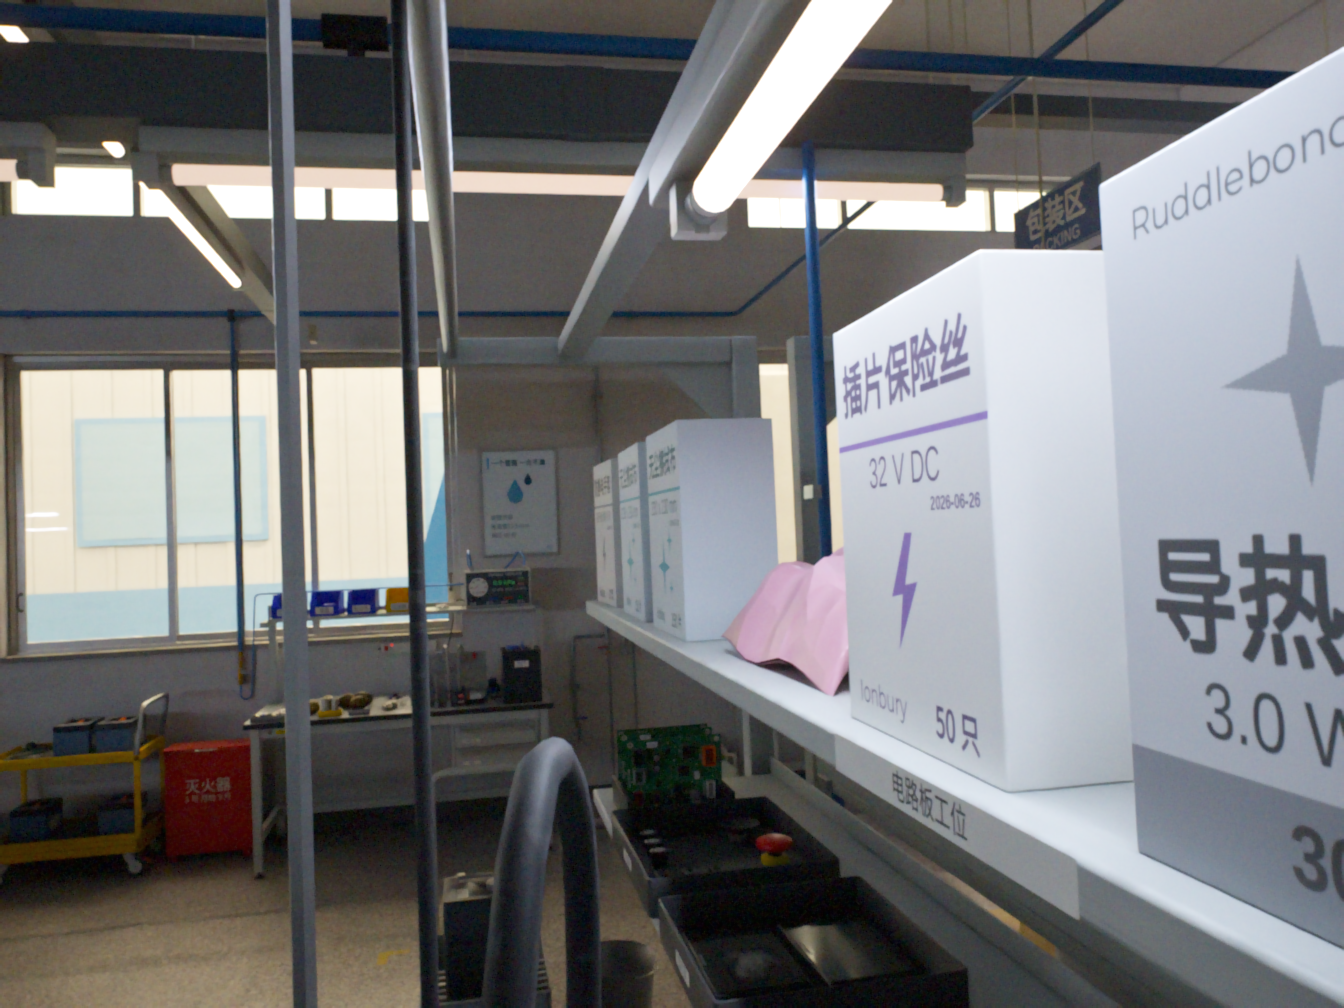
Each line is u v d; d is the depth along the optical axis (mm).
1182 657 278
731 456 923
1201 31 6071
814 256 1555
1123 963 843
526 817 89
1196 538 271
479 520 5882
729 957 859
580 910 124
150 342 5589
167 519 5667
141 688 5504
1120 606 380
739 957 858
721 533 918
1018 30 5966
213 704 5569
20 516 5527
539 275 6011
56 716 5419
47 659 5410
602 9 5535
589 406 6032
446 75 598
